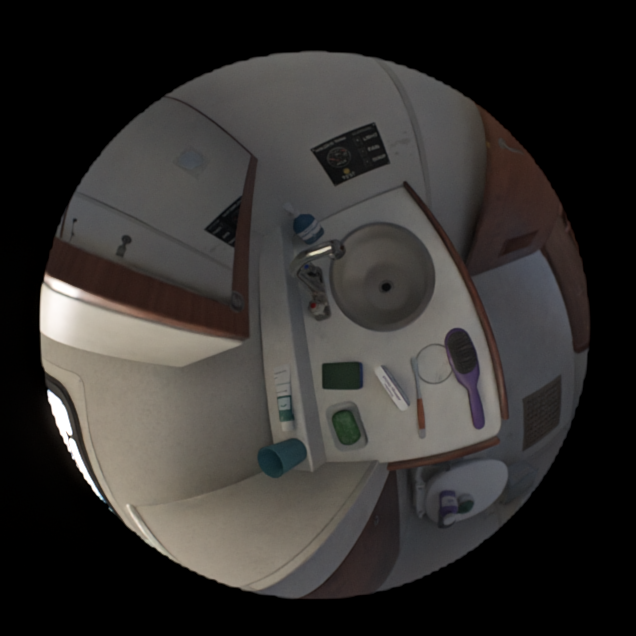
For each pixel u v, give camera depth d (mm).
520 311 765
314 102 233
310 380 490
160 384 320
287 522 177
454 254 367
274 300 536
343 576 102
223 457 399
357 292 596
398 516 415
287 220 601
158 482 236
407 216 467
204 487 322
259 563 82
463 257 919
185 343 183
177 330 148
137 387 277
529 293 731
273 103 223
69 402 119
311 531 153
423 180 462
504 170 254
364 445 381
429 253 419
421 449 332
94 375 201
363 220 538
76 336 100
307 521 179
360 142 347
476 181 415
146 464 235
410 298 517
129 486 170
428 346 383
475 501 363
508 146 144
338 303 517
